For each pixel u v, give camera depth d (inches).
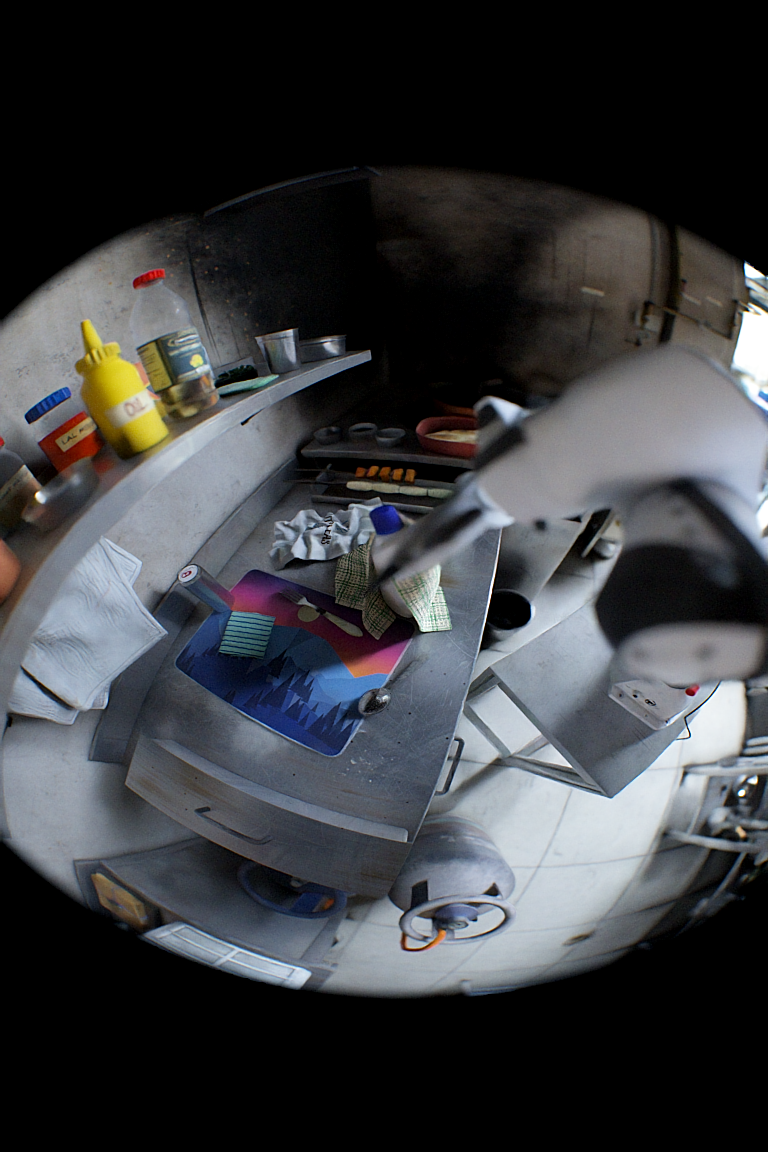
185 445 8.50
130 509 15.62
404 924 7.89
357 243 15.73
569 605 57.47
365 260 20.46
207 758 15.67
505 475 6.83
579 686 18.39
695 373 2.36
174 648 21.23
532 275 21.04
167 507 18.89
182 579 18.62
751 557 2.67
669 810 27.36
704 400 2.58
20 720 6.52
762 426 2.16
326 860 9.38
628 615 4.21
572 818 31.45
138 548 17.26
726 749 32.13
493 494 7.49
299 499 32.08
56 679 6.94
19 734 5.93
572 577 61.65
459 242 16.62
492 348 38.44
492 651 52.58
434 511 5.95
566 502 6.47
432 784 15.09
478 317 32.68
